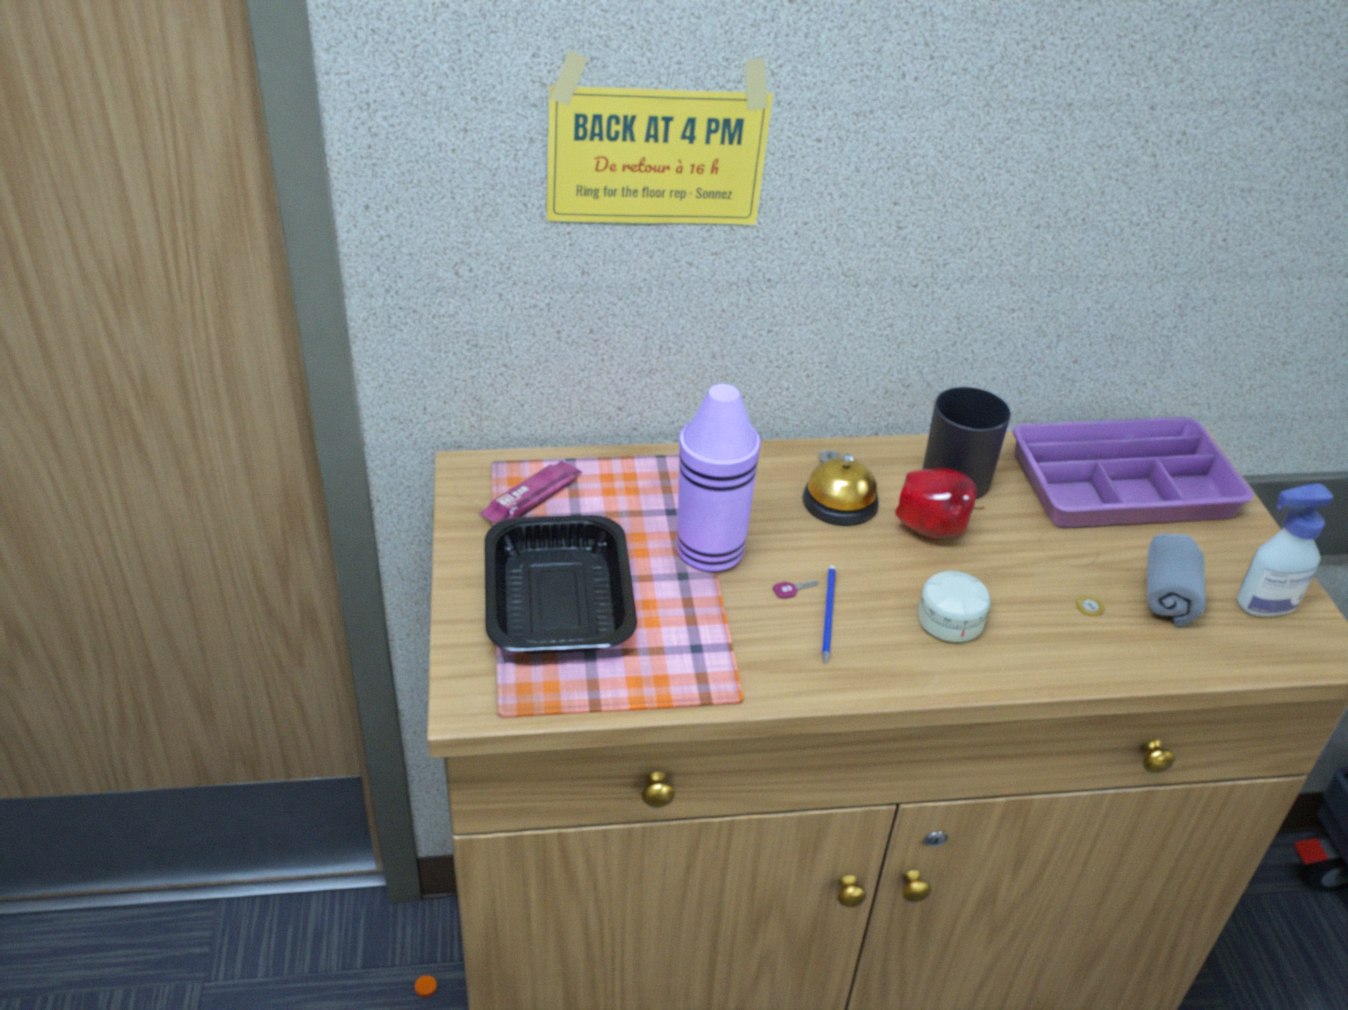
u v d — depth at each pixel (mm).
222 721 1799
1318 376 1588
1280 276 1487
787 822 1330
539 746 1184
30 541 1562
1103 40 1280
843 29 1241
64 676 1710
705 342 1449
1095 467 1471
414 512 1554
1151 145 1360
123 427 1475
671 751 1236
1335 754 2101
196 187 1305
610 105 1260
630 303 1405
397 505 1544
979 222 1394
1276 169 1396
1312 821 2211
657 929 1427
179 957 1944
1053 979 1603
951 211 1381
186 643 1698
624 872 1351
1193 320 1511
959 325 1476
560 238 1346
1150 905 1519
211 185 1306
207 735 1814
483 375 1442
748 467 1256
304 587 1661
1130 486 1482
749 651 1260
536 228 1336
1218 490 1482
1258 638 1308
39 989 1895
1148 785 1371
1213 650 1291
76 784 1845
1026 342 1502
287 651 1729
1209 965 2017
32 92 1227
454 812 1255
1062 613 1322
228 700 1775
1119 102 1325
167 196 1308
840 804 1321
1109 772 1342
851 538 1395
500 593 1281
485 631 1263
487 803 1252
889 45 1257
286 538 1607
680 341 1444
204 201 1316
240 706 1785
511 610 1280
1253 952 2038
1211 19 1279
